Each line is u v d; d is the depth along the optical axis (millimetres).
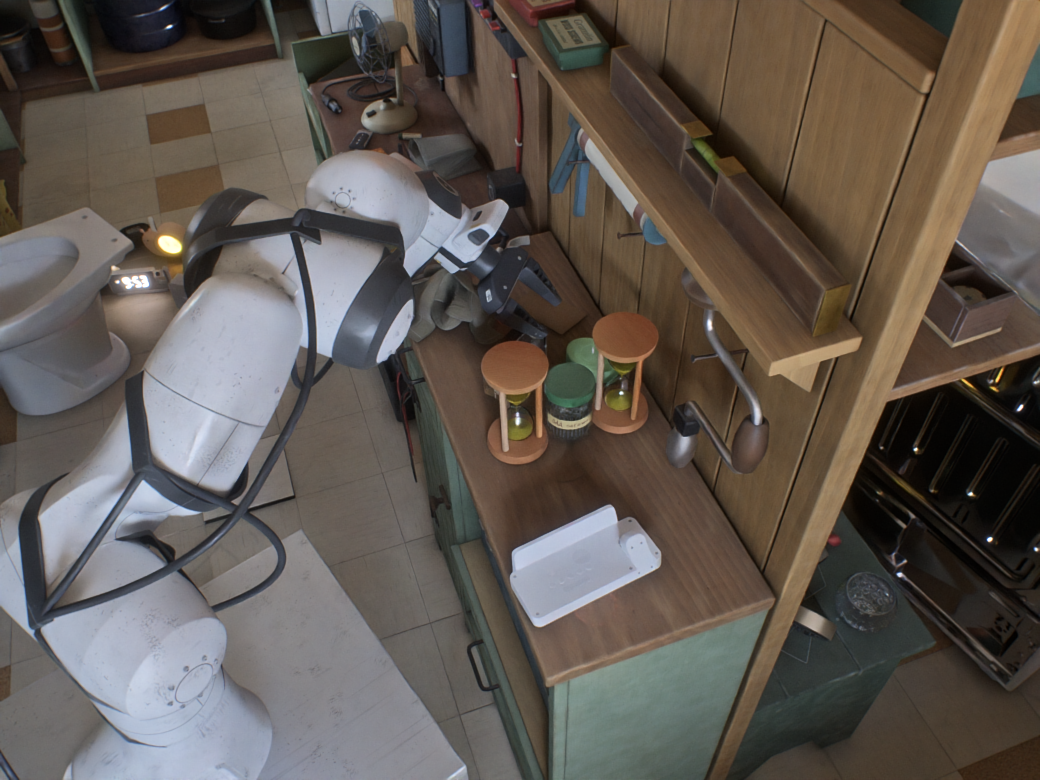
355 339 795
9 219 2703
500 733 1890
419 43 2049
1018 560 1714
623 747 1354
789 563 1089
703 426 1091
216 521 2263
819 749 1853
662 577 1159
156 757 878
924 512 1880
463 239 1258
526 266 1355
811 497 994
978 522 1761
